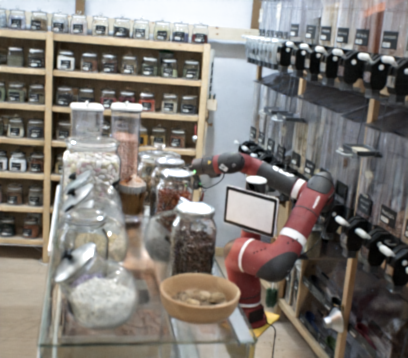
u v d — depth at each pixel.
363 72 2.901
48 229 4.859
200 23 4.899
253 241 2.504
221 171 2.765
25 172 4.825
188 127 5.057
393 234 2.817
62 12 4.824
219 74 5.000
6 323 3.958
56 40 4.551
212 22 4.902
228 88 5.030
